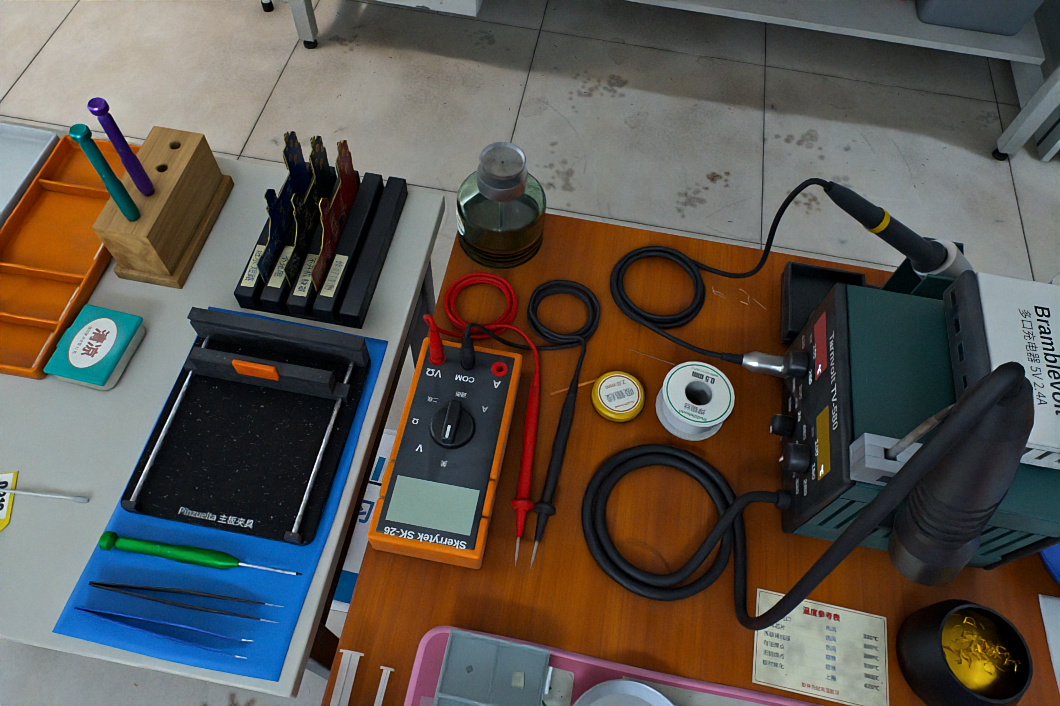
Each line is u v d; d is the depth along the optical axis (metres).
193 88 1.783
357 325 0.598
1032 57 1.715
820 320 0.521
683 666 0.486
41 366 0.558
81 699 1.122
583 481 0.546
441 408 0.534
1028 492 0.436
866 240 1.646
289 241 0.616
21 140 0.682
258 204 0.661
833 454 0.456
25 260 0.617
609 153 1.741
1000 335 0.447
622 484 0.546
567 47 1.922
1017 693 0.461
